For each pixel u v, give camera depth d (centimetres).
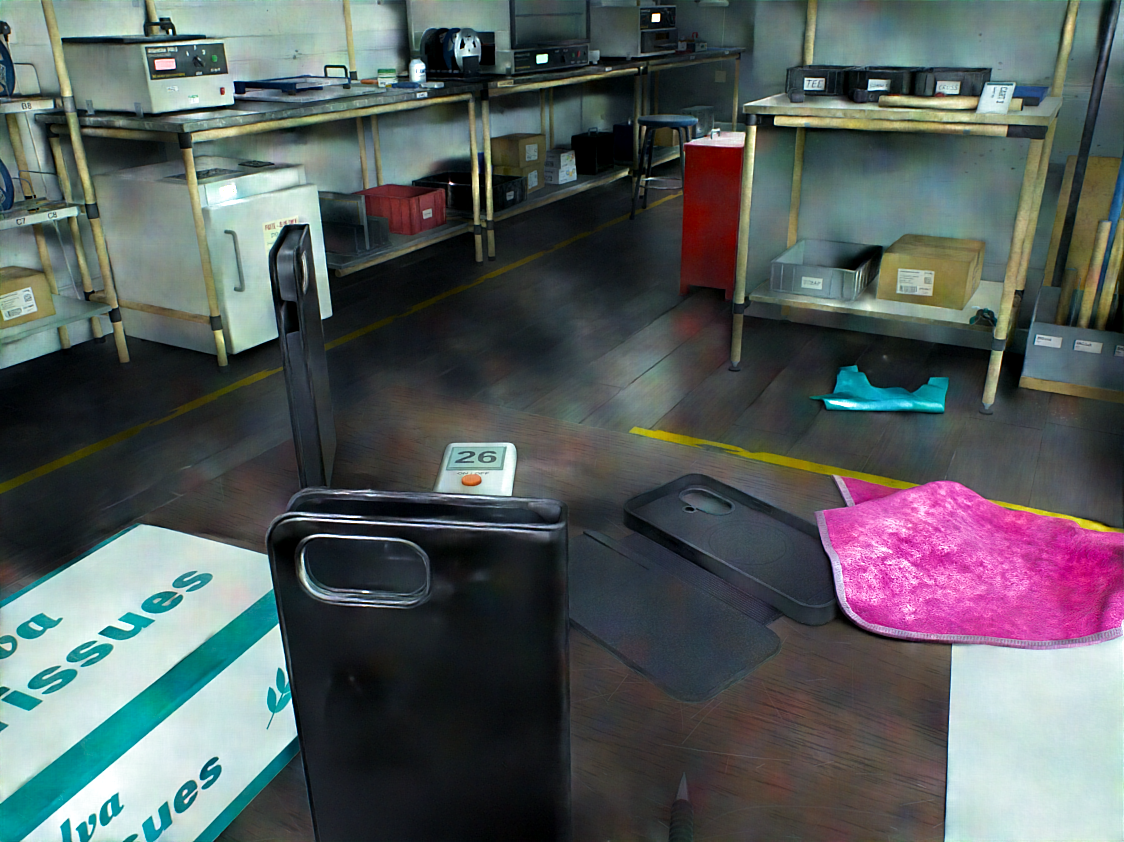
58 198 304.2
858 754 40.2
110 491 220.5
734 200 340.2
